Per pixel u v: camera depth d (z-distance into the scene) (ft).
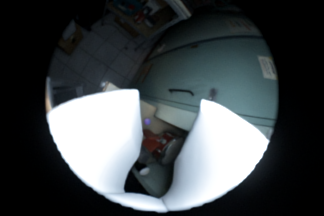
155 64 2.724
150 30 2.501
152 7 1.867
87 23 1.216
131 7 1.552
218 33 1.338
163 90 1.750
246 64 0.692
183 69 1.629
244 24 0.719
